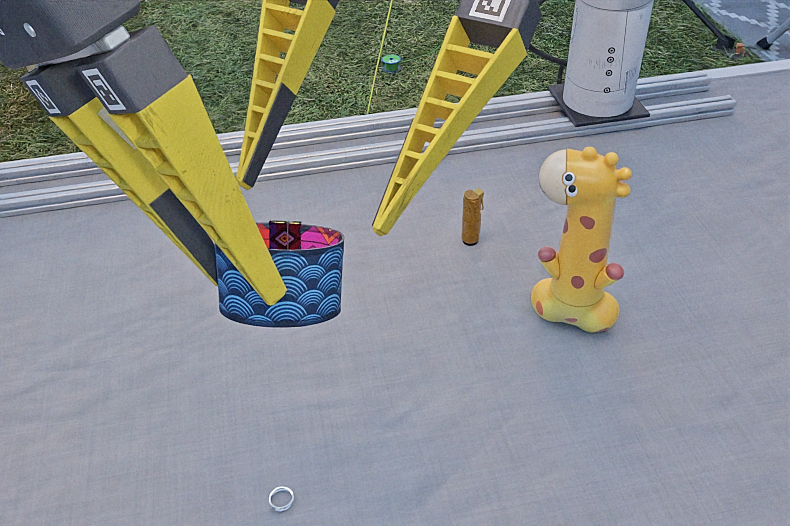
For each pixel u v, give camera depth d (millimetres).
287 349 756
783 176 947
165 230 407
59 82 359
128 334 777
